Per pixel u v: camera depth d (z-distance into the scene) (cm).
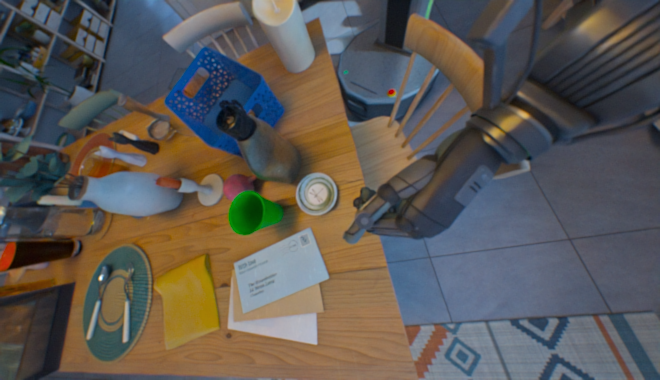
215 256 44.0
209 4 167.0
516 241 82.7
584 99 12.4
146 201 42.4
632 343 66.1
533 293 77.3
